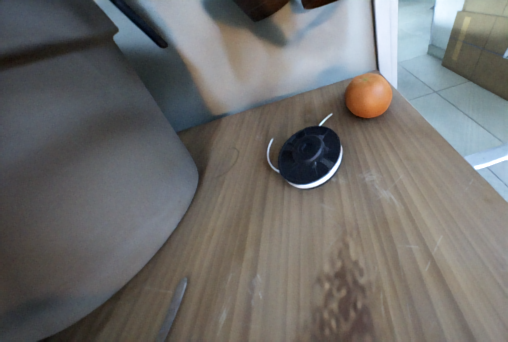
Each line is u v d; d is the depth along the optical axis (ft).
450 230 0.379
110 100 0.370
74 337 0.385
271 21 0.841
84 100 0.325
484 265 0.328
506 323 0.275
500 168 2.527
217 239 0.479
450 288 0.316
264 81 1.022
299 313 0.335
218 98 1.026
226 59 0.903
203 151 0.802
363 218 0.436
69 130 0.303
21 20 0.252
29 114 0.262
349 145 0.630
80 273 0.343
